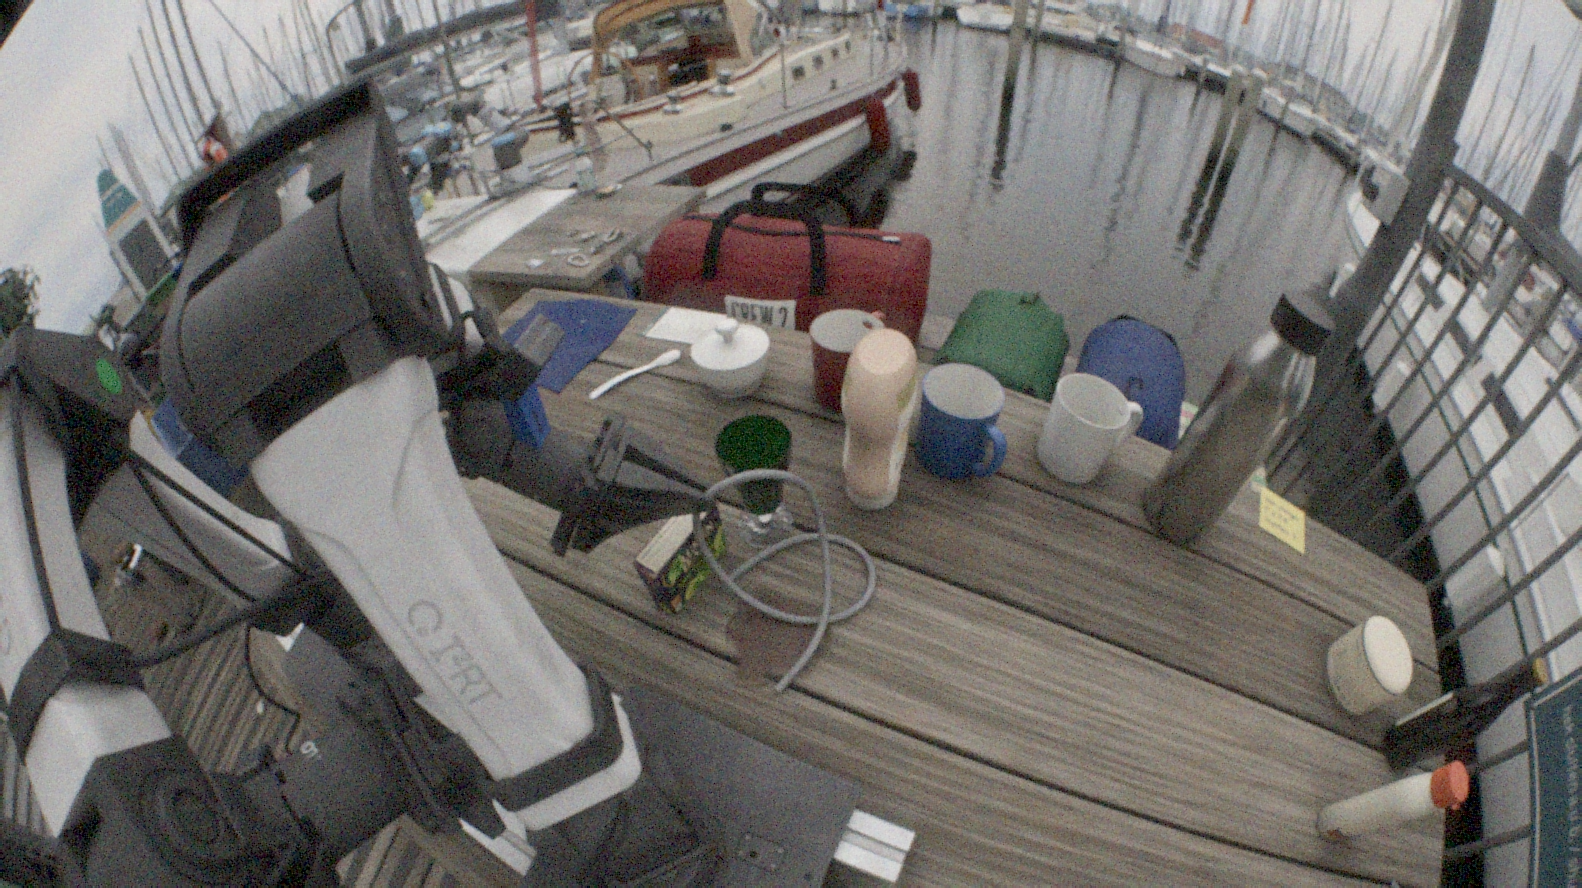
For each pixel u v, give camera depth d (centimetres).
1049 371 91.4
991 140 613.1
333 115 10.9
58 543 7.3
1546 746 22.8
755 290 95.8
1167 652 47.3
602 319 74.9
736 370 59.6
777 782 38.3
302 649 43.2
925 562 52.7
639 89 347.8
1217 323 384.3
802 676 47.3
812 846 36.0
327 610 37.9
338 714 39.9
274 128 9.1
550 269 114.2
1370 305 69.3
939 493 56.8
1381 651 37.6
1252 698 44.9
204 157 132.2
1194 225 505.4
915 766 43.2
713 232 90.5
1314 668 45.3
